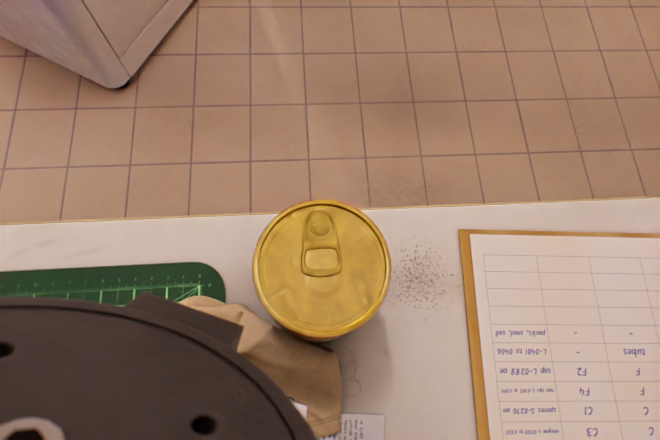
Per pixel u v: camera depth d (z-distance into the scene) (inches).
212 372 2.17
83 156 52.24
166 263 13.62
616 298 14.22
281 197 52.29
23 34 51.07
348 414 12.65
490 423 12.72
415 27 62.02
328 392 12.21
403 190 53.69
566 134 57.95
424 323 13.68
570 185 55.53
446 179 54.58
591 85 60.84
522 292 14.06
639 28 64.88
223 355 2.33
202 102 55.74
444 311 13.84
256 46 59.09
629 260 14.68
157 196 51.25
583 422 12.91
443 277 14.20
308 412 12.29
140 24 52.18
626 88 61.10
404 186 53.87
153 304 2.71
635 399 13.23
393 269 14.17
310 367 11.23
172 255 13.82
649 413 13.12
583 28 64.12
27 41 52.57
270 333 10.48
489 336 13.54
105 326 2.25
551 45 62.72
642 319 14.05
